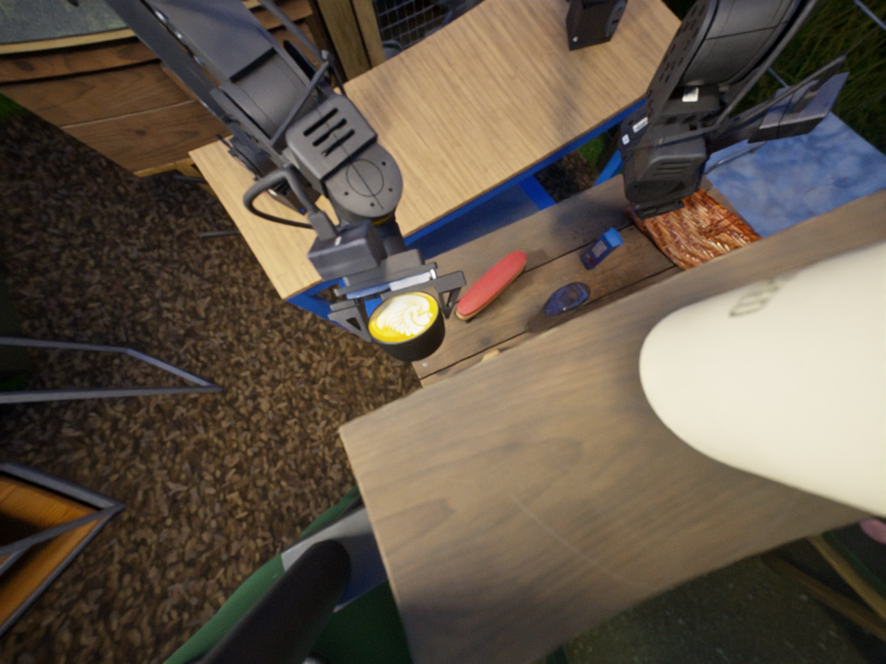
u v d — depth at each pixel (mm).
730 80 343
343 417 1429
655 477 162
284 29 860
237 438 1429
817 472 110
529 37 805
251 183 747
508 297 647
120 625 1307
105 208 1732
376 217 232
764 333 110
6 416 1503
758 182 881
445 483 165
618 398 172
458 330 635
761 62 332
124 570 1343
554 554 156
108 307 1605
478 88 783
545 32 806
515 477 164
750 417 117
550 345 180
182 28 234
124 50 799
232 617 393
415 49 815
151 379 1512
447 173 733
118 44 791
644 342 178
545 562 156
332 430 1419
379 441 172
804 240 188
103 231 1702
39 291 1634
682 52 329
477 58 801
